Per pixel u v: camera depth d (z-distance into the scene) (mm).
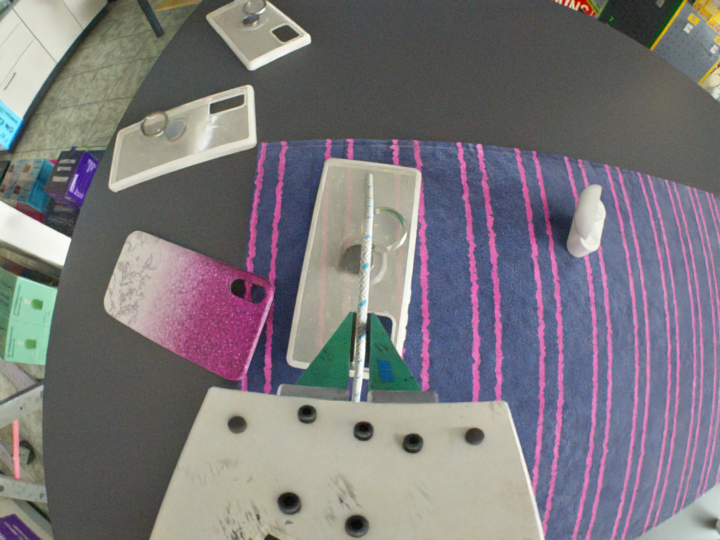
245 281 257
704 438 199
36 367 1117
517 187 272
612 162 283
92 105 1483
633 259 253
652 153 288
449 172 276
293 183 276
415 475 82
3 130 279
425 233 263
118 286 251
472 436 90
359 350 185
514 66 314
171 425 234
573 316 244
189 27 350
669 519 181
